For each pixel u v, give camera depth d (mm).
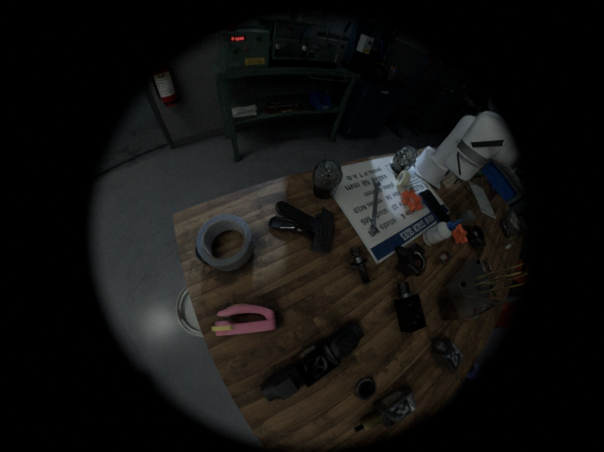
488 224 571
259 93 1506
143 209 1165
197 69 999
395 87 1501
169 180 1337
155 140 1393
